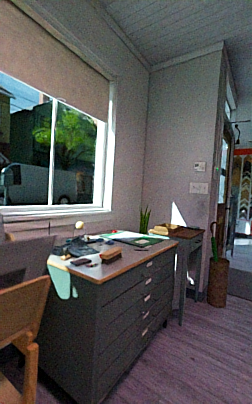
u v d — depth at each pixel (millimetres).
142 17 1849
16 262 708
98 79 1893
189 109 2265
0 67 1202
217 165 2362
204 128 2176
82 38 1601
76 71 1669
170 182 2393
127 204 2352
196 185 2219
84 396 941
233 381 1285
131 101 2262
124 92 2141
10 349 1323
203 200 2184
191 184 2249
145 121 2550
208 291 2179
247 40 2046
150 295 1355
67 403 1091
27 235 1363
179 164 2331
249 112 3692
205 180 2172
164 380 1252
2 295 717
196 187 2219
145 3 1716
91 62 1754
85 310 938
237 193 5605
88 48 1660
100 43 1795
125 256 1217
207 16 1808
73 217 1672
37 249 751
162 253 1470
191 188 2250
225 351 1520
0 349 1276
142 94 2443
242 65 2421
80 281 956
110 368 1023
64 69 1570
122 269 1021
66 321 1012
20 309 829
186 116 2284
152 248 1433
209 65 2147
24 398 889
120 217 2255
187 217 2281
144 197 2588
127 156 2279
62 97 1573
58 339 1047
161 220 2458
